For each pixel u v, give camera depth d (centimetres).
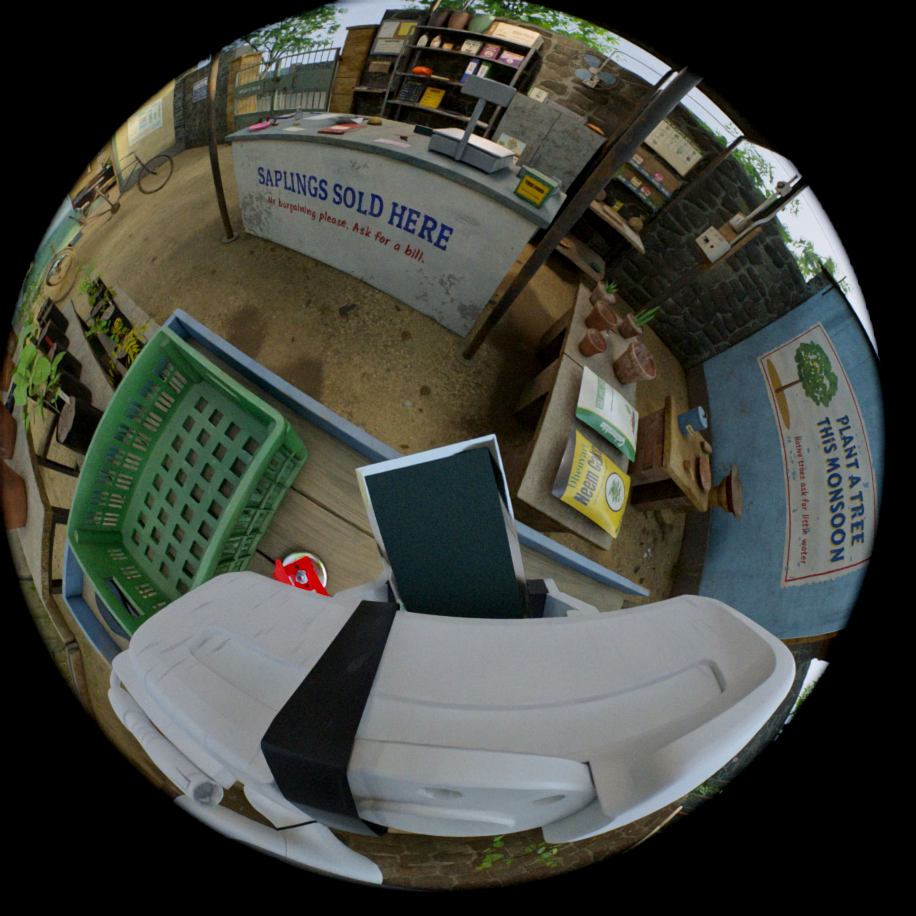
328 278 139.3
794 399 88.8
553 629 6.7
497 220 83.3
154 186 105.5
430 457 9.6
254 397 26.7
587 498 81.2
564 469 84.1
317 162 75.9
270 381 36.7
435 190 80.2
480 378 149.1
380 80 98.3
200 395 37.6
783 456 95.1
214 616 5.4
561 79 62.0
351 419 123.3
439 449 9.5
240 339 115.0
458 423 138.1
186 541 31.0
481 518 9.3
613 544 149.6
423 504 9.7
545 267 205.1
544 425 93.4
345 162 75.1
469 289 120.6
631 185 124.4
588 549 142.6
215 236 123.0
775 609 53.2
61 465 31.6
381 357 135.6
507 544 9.1
